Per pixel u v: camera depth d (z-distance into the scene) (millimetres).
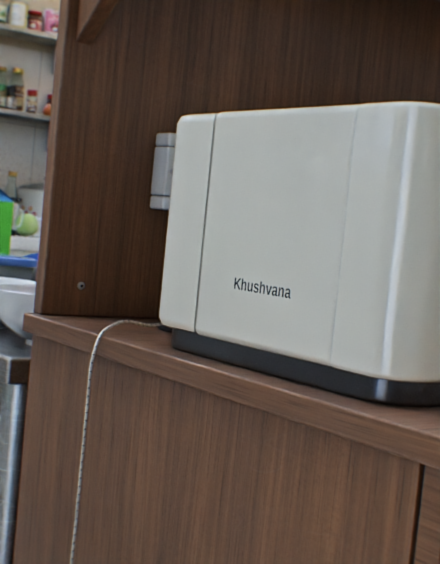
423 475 554
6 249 2049
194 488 727
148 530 775
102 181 965
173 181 778
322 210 643
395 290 597
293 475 637
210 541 708
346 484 597
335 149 635
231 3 1030
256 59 1056
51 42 4258
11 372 989
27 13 4135
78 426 876
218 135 734
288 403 625
